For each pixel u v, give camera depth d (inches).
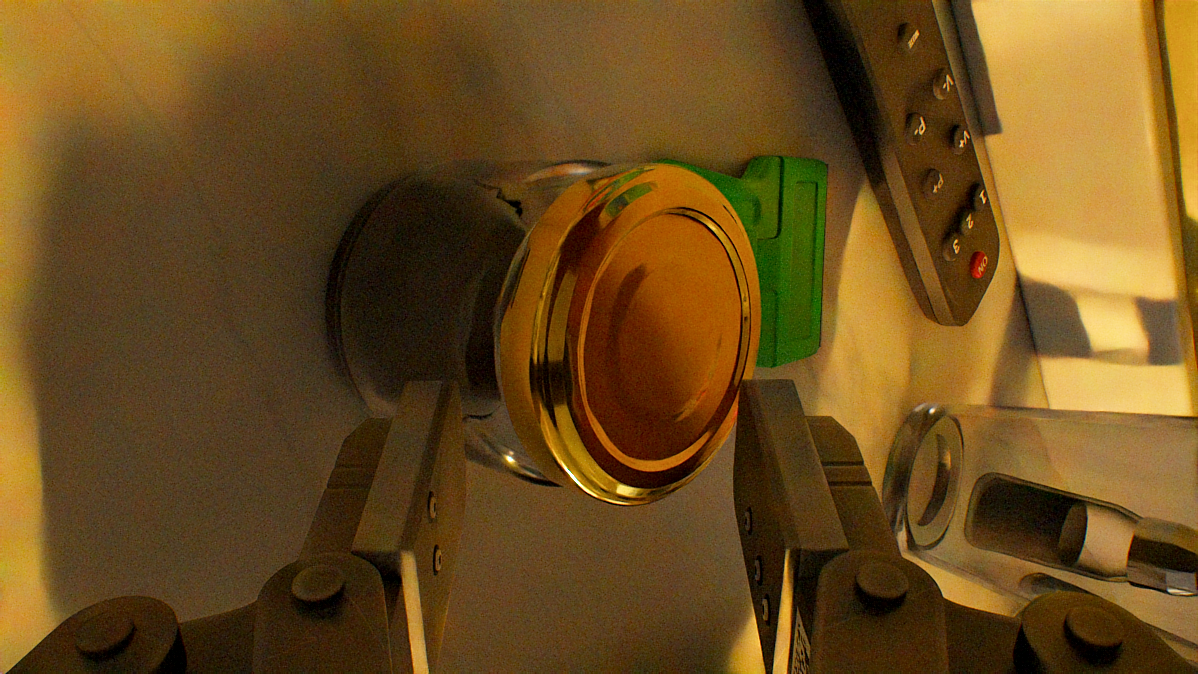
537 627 9.19
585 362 5.81
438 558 4.62
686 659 10.94
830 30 10.86
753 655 11.92
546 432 5.73
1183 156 14.45
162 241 6.32
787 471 4.58
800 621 4.08
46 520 6.01
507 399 5.83
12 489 5.86
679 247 6.31
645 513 10.13
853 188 12.34
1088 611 3.66
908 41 11.38
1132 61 12.63
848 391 12.83
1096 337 16.25
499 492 8.65
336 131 7.11
